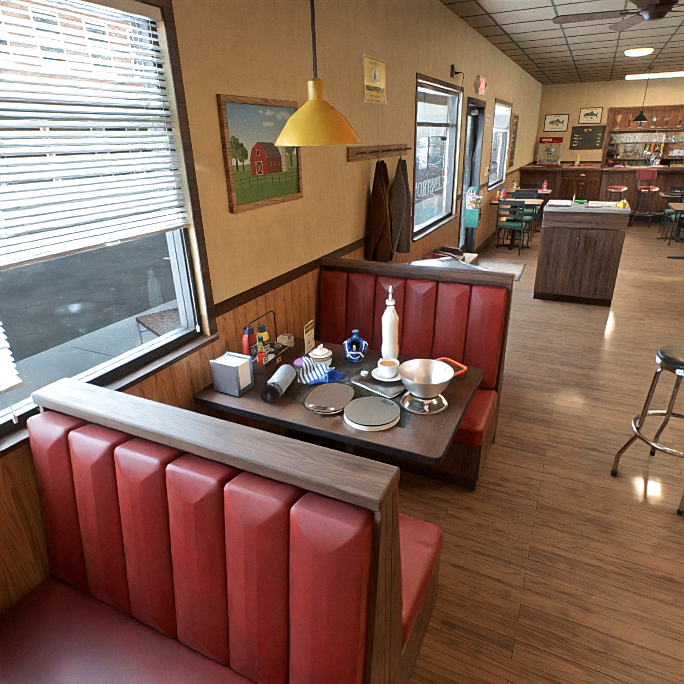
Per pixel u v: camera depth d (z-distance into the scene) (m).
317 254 2.975
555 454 2.867
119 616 1.454
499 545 2.243
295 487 1.136
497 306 2.551
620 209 4.806
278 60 2.338
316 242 2.941
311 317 3.027
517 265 6.959
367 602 1.093
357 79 3.104
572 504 2.478
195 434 1.236
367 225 3.596
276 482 1.153
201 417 1.312
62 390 1.475
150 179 1.793
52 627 1.415
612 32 5.830
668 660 1.739
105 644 1.364
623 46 6.838
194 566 1.233
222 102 2.004
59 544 1.495
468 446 2.461
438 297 2.685
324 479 1.061
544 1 4.389
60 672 1.293
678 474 2.674
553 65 8.591
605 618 1.894
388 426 1.810
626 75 10.218
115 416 1.327
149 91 1.711
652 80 11.059
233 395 2.070
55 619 1.440
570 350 4.227
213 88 1.979
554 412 3.297
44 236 1.459
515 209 7.343
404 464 2.734
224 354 2.137
